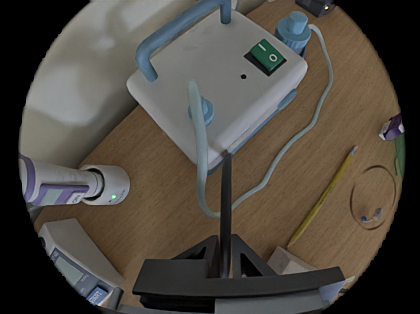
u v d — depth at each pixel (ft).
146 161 0.848
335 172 0.768
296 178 0.778
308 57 0.898
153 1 0.607
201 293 0.194
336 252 0.697
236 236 0.372
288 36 0.598
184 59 0.579
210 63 0.568
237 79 0.548
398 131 0.645
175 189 0.810
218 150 0.527
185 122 0.532
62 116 0.675
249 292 0.188
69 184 0.509
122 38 0.639
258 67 0.547
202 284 0.205
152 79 0.559
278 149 0.811
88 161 0.874
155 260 0.246
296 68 0.546
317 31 0.720
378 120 0.798
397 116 0.672
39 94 0.523
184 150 0.536
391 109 0.803
